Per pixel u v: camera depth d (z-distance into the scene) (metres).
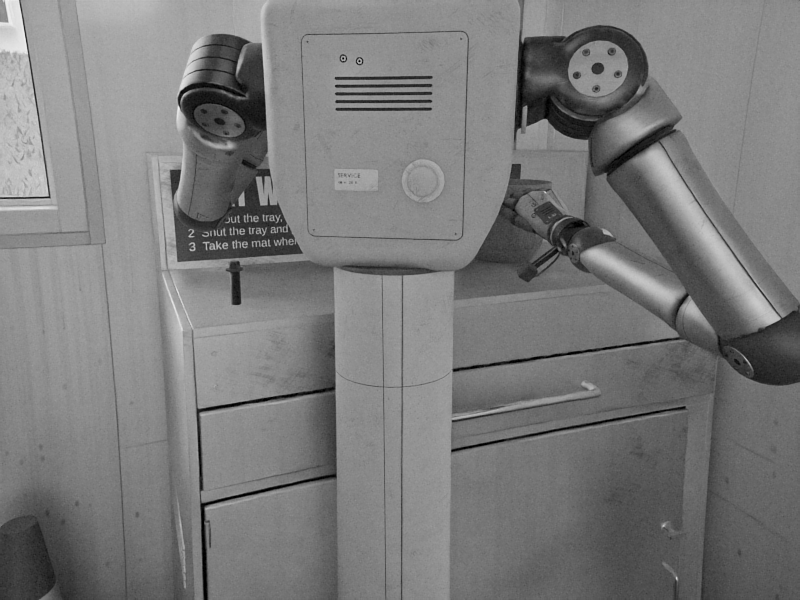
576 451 1.220
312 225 0.758
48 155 1.443
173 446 1.328
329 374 1.013
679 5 1.408
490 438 1.156
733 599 1.416
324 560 1.060
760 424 1.308
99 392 1.519
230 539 0.991
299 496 1.021
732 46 1.301
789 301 0.719
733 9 1.297
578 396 1.135
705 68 1.357
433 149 0.716
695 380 1.299
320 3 0.710
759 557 1.347
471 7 0.682
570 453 1.215
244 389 0.966
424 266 0.751
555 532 1.237
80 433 1.522
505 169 0.714
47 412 1.488
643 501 1.308
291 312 0.999
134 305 1.509
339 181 0.741
